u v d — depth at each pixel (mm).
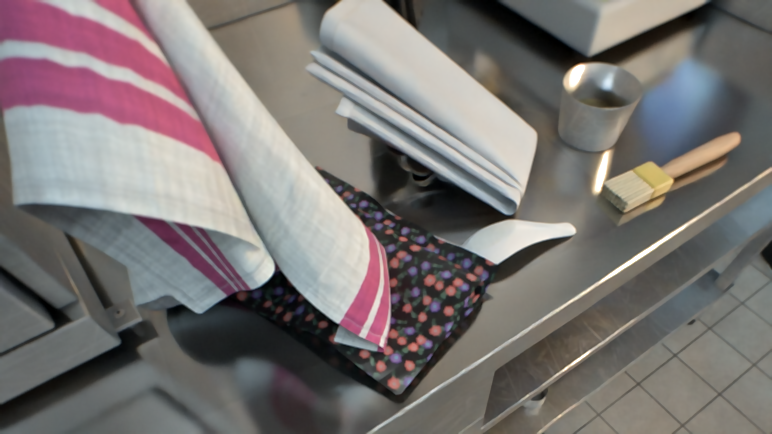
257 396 347
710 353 1440
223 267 294
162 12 182
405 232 415
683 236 452
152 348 366
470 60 555
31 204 230
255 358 362
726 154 479
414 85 376
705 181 460
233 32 580
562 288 396
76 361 339
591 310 849
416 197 446
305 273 288
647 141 488
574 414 1341
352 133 490
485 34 582
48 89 170
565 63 554
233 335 372
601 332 827
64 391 348
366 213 429
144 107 183
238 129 217
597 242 421
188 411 341
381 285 326
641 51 568
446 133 396
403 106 384
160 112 188
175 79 194
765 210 973
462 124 392
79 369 357
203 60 196
